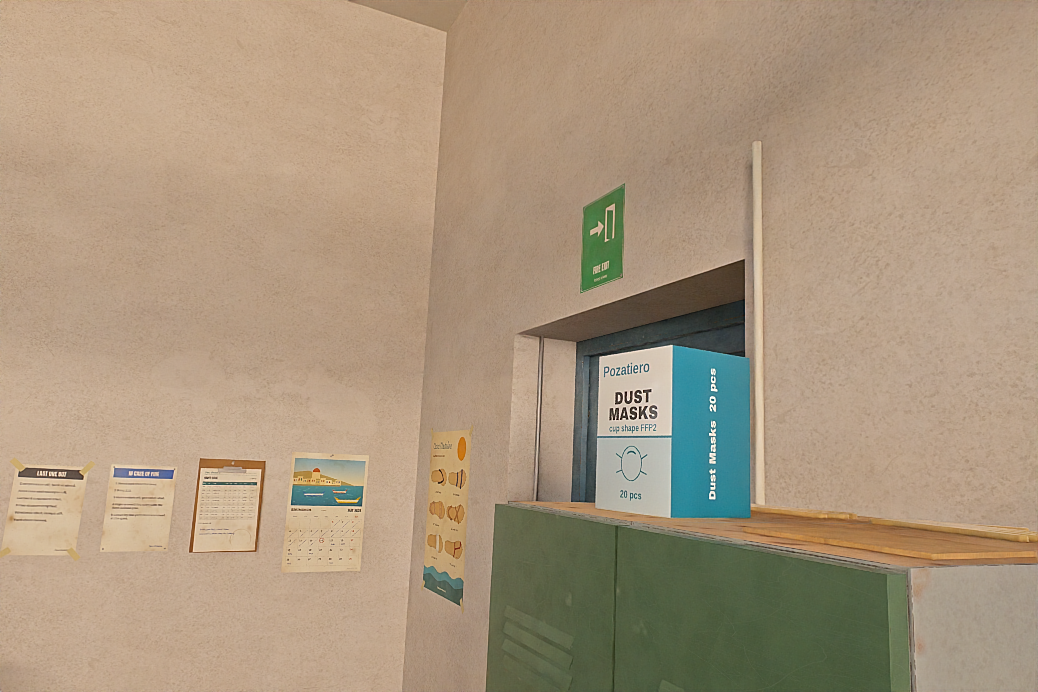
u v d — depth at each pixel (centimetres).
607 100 185.3
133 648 243.5
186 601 252.2
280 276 280.4
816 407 113.6
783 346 121.3
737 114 138.6
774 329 123.6
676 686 59.6
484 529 225.9
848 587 45.8
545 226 210.3
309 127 292.9
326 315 286.4
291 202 285.9
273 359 275.4
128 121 263.4
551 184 209.8
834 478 109.0
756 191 128.8
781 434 119.5
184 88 273.4
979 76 95.3
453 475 255.6
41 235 246.8
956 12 99.4
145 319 257.7
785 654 49.8
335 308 288.3
